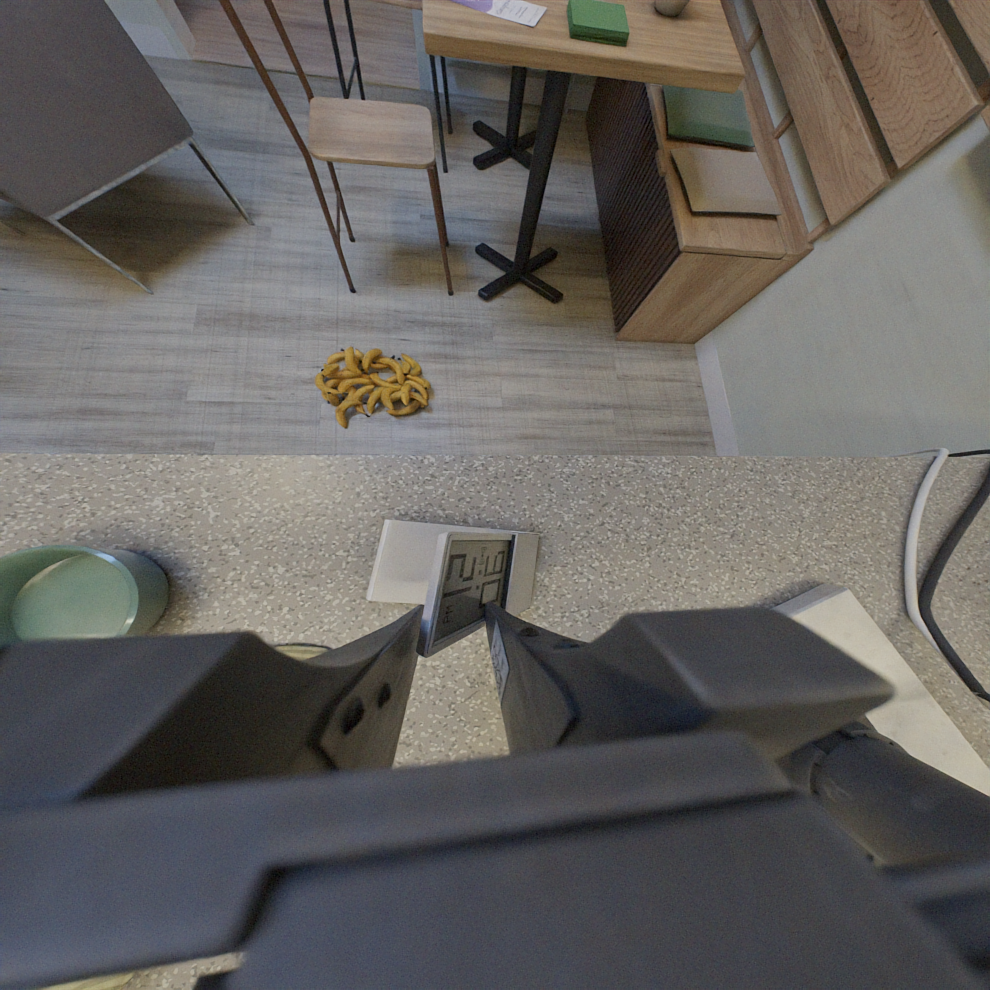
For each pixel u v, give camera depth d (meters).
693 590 0.188
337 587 0.169
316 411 1.106
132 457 0.173
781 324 0.980
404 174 1.390
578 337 1.291
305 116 1.407
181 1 1.488
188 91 1.370
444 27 0.523
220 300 1.163
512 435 1.162
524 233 1.104
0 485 0.163
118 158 0.876
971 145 0.609
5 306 1.076
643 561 0.189
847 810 0.129
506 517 0.187
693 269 0.945
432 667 0.165
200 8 1.491
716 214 0.900
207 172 1.285
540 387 1.220
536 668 0.054
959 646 0.198
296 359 1.142
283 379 1.120
